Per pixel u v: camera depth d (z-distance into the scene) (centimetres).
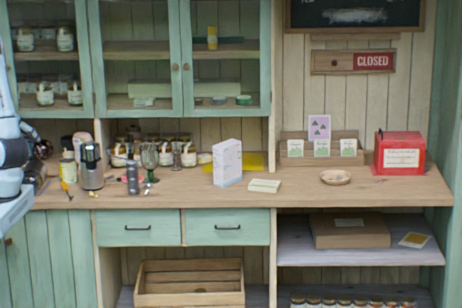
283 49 398.0
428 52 397.3
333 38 388.6
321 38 388.7
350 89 403.9
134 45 387.9
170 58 368.1
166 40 396.8
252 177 382.5
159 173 388.9
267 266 436.8
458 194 356.6
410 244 390.8
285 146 408.0
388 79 403.8
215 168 371.8
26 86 398.9
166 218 366.0
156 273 426.2
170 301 392.1
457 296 373.0
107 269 397.0
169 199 360.3
